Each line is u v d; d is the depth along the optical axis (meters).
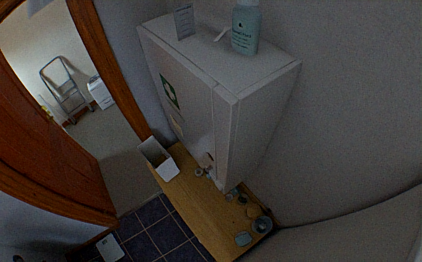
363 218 0.251
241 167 0.513
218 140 0.354
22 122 0.735
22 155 0.639
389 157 0.206
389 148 0.201
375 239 0.162
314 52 0.253
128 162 2.040
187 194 1.013
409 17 0.081
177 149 1.174
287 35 0.278
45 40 1.335
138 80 0.731
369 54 0.169
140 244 1.521
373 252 0.141
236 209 0.957
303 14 0.223
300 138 0.409
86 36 0.432
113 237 1.518
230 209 0.959
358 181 0.296
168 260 1.442
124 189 1.854
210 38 0.327
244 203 0.909
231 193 1.010
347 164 0.309
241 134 0.327
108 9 0.427
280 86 0.292
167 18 0.405
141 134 0.962
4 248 0.417
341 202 0.373
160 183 1.050
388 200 0.207
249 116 0.294
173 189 1.030
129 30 0.540
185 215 0.945
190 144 0.635
